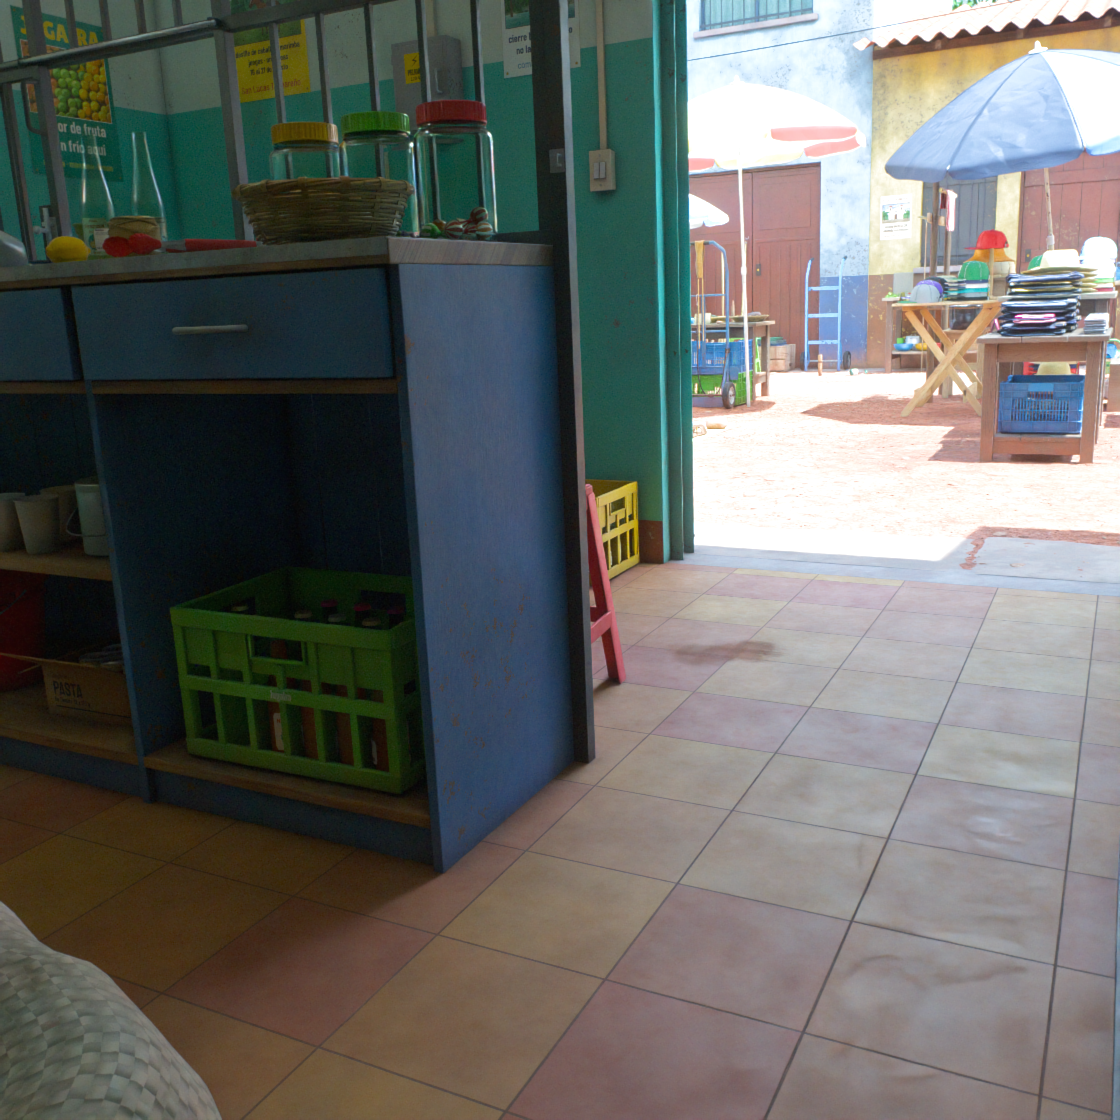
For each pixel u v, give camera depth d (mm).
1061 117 5982
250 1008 1337
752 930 1455
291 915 1539
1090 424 4925
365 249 1426
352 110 3615
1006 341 4970
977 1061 1192
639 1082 1182
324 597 2041
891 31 10813
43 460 2515
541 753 1895
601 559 2335
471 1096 1172
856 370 10557
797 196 11395
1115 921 1439
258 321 1538
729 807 1805
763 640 2662
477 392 1628
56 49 3557
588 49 3204
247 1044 1272
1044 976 1332
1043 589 2994
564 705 1963
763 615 2868
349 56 3575
